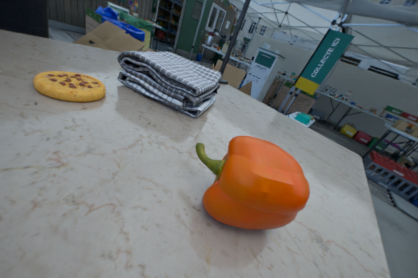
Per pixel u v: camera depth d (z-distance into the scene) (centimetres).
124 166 17.0
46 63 30.2
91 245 10.9
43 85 21.7
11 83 22.0
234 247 13.9
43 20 56.6
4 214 10.7
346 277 15.1
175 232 13.3
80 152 16.6
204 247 13.1
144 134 22.6
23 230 10.3
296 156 33.6
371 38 390.5
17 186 12.2
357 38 408.1
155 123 25.9
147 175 17.1
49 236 10.5
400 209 205.8
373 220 24.1
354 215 23.6
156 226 13.2
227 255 13.2
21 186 12.3
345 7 268.9
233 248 13.8
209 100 37.4
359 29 352.8
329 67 277.0
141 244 11.9
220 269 12.2
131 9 453.4
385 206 200.2
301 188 12.6
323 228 19.3
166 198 15.6
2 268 8.8
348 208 24.5
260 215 13.2
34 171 13.5
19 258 9.3
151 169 17.9
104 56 45.5
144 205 14.3
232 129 34.0
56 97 22.1
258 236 15.6
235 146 14.3
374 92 476.1
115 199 13.9
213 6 639.5
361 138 450.3
